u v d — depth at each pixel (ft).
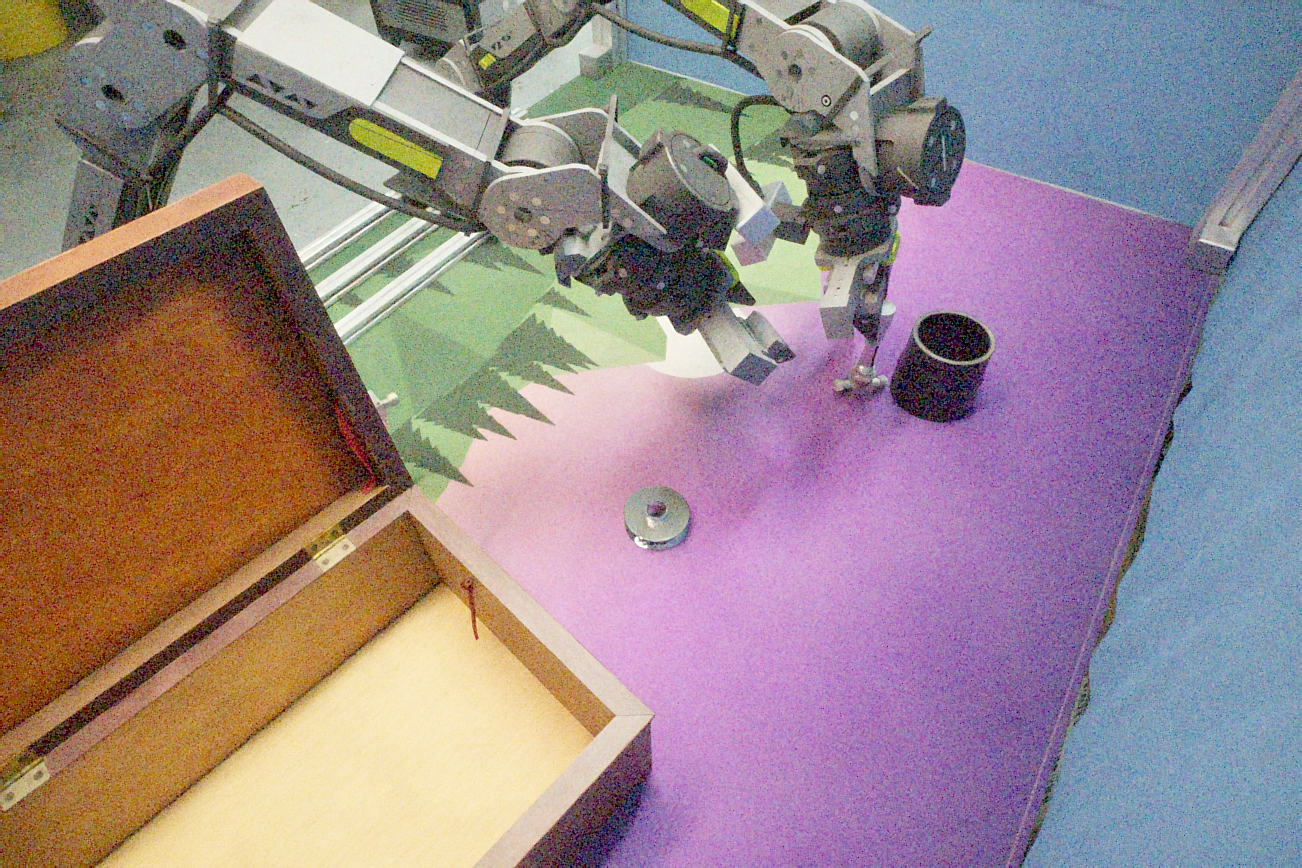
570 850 1.578
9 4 9.237
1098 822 1.345
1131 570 1.982
